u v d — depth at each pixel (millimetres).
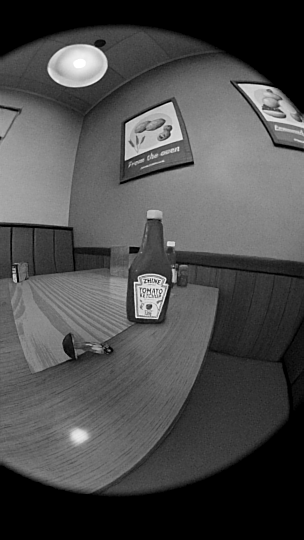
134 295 228
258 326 315
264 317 303
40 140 919
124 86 669
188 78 277
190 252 530
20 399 61
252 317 342
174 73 311
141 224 723
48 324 206
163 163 585
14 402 54
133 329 216
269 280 300
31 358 120
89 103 985
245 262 371
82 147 1164
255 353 297
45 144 973
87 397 85
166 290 223
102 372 121
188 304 315
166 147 555
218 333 443
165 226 625
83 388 96
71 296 356
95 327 216
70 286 448
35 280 484
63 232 1163
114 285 489
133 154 712
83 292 396
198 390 249
